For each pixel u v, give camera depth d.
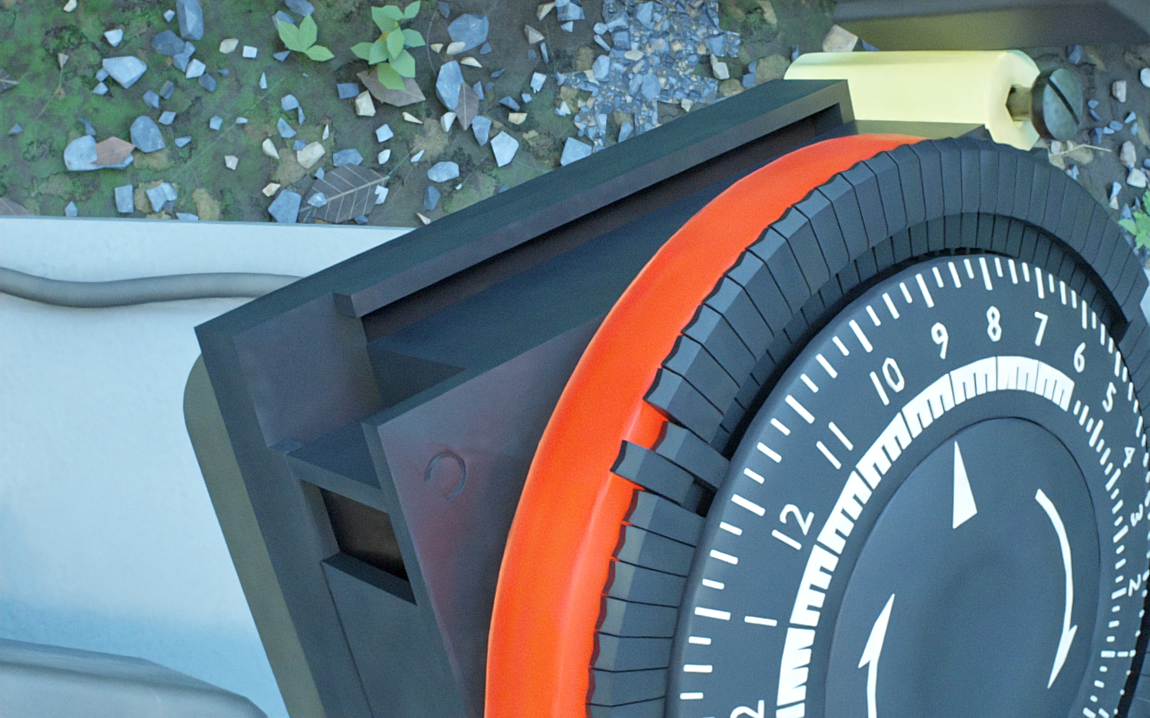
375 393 0.109
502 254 0.115
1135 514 0.121
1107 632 0.119
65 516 0.375
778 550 0.094
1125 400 0.118
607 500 0.090
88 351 0.382
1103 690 0.121
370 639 0.103
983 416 0.104
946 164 0.102
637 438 0.091
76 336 0.381
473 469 0.094
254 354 0.102
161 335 0.390
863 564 0.098
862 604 0.099
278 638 0.123
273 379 0.104
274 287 0.398
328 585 0.105
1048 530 0.112
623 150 0.124
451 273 0.108
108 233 0.388
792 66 0.139
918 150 0.101
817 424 0.095
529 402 0.096
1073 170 1.504
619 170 0.118
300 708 0.126
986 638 0.109
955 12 0.118
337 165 1.199
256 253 0.403
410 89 1.222
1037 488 0.110
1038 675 0.114
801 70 0.138
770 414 0.094
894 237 0.102
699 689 0.093
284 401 0.104
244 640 0.389
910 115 0.128
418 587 0.094
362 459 0.098
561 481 0.092
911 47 0.130
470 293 0.114
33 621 0.368
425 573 0.093
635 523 0.090
